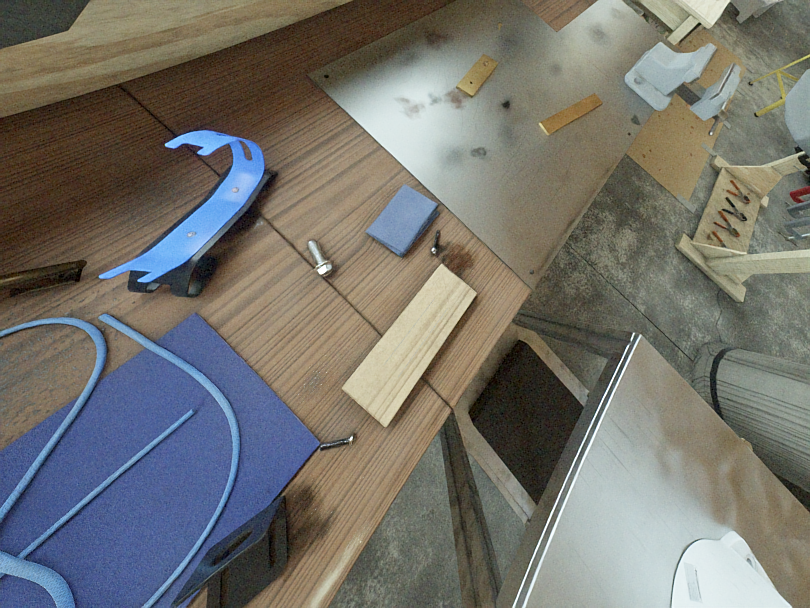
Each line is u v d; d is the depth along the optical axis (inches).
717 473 18.02
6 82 14.47
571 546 14.81
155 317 13.70
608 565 14.99
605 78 29.11
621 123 27.22
